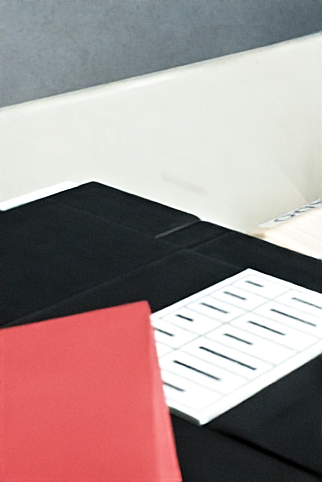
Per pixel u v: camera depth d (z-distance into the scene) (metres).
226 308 0.097
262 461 0.078
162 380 0.080
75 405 0.063
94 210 0.116
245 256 0.108
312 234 0.396
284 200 0.411
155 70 1.410
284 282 0.102
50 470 0.053
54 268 0.103
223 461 0.077
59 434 0.058
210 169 0.399
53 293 0.098
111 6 1.385
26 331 0.083
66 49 1.363
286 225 0.393
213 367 0.088
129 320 0.080
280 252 0.110
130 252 0.107
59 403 0.064
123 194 0.120
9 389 0.069
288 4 1.484
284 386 0.086
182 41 1.424
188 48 1.428
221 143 0.400
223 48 1.448
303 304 0.098
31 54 1.346
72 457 0.055
